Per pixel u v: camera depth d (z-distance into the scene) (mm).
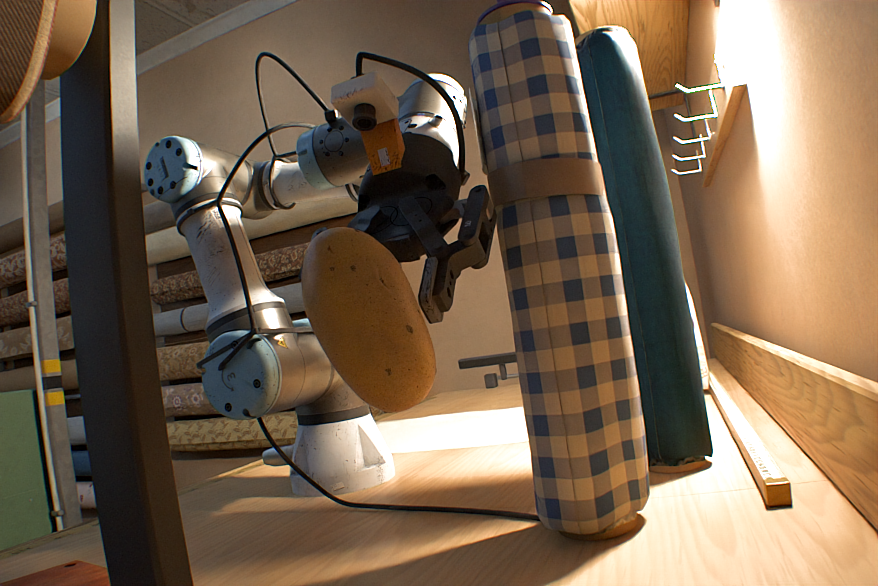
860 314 404
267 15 2993
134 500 275
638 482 403
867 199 352
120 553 279
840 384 360
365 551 449
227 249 605
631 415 406
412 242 389
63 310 3321
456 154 480
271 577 413
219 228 609
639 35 1032
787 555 312
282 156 690
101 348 283
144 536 272
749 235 853
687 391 521
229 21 3047
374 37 2752
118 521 279
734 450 563
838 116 375
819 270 500
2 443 1366
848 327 439
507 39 416
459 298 2578
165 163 606
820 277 501
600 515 391
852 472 352
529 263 409
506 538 435
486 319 2533
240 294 591
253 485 754
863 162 347
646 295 533
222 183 628
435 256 359
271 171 688
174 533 284
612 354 403
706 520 395
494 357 1602
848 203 391
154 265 3250
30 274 1479
